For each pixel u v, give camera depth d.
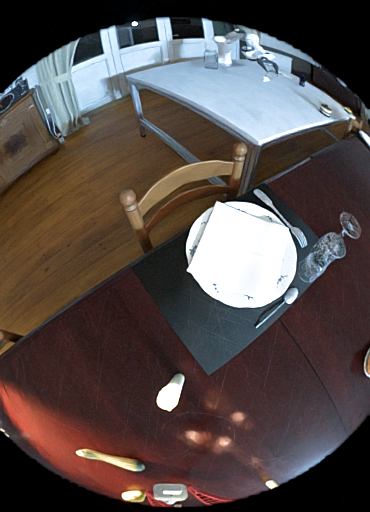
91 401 0.415
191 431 0.381
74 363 0.452
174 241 0.552
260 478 0.281
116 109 2.162
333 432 0.303
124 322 0.487
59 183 1.713
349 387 0.362
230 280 0.487
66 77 1.323
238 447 0.351
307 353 0.426
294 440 0.332
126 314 0.494
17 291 1.348
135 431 0.385
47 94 1.431
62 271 1.383
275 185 0.608
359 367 0.379
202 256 0.506
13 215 1.642
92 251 1.423
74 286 1.338
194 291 0.502
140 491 0.276
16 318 1.268
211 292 0.475
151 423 0.393
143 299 0.505
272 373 0.420
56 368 0.446
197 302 0.492
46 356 0.458
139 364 0.449
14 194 1.760
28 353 0.460
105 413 0.403
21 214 1.630
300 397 0.385
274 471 0.286
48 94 1.438
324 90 2.901
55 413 0.395
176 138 1.808
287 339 0.446
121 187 1.614
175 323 0.478
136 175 1.651
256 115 0.843
